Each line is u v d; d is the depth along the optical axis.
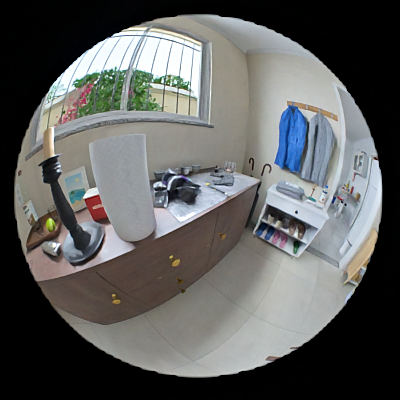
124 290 0.233
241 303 0.562
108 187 0.158
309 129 0.542
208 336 0.322
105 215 0.283
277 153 0.908
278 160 0.920
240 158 1.242
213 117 0.734
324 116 0.361
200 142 0.757
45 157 0.058
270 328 0.269
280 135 0.789
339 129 0.293
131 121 0.392
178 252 0.353
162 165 0.634
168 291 0.442
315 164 0.636
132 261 0.229
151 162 0.579
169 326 0.386
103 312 0.166
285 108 0.691
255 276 0.774
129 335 0.208
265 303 0.509
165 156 0.623
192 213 0.342
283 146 0.795
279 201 0.857
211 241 0.506
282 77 0.477
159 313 0.476
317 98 0.327
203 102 0.663
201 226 0.386
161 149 0.587
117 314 0.229
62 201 0.120
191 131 0.668
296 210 0.739
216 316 0.482
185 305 0.569
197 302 0.597
